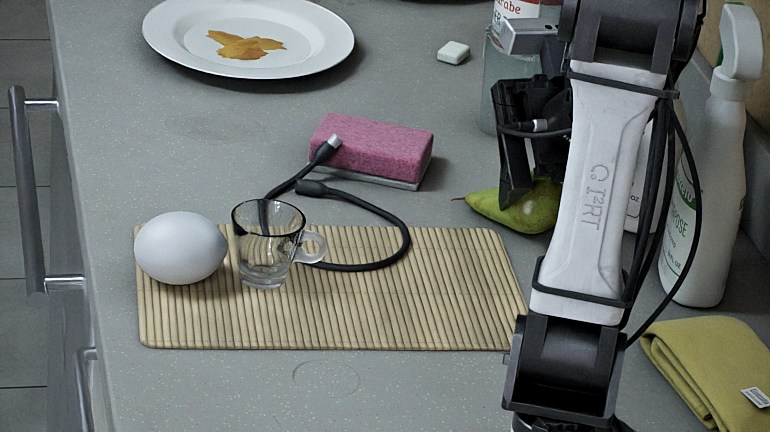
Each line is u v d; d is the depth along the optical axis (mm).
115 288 1633
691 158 1322
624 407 1552
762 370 1567
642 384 1584
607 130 1316
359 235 1745
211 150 1868
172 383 1520
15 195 3582
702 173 1643
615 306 1359
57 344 2460
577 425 1397
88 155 1835
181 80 1996
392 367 1570
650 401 1564
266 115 1945
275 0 2158
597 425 1394
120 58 2028
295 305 1631
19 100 2367
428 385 1552
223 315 1607
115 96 1949
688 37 1280
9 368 3094
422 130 1875
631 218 1795
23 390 3045
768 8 1821
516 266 1732
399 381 1553
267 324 1601
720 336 1599
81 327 2058
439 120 1974
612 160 1324
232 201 1784
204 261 1612
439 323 1629
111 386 1508
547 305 1372
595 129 1317
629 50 1306
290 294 1646
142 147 1859
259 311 1618
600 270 1357
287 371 1550
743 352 1586
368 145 1836
